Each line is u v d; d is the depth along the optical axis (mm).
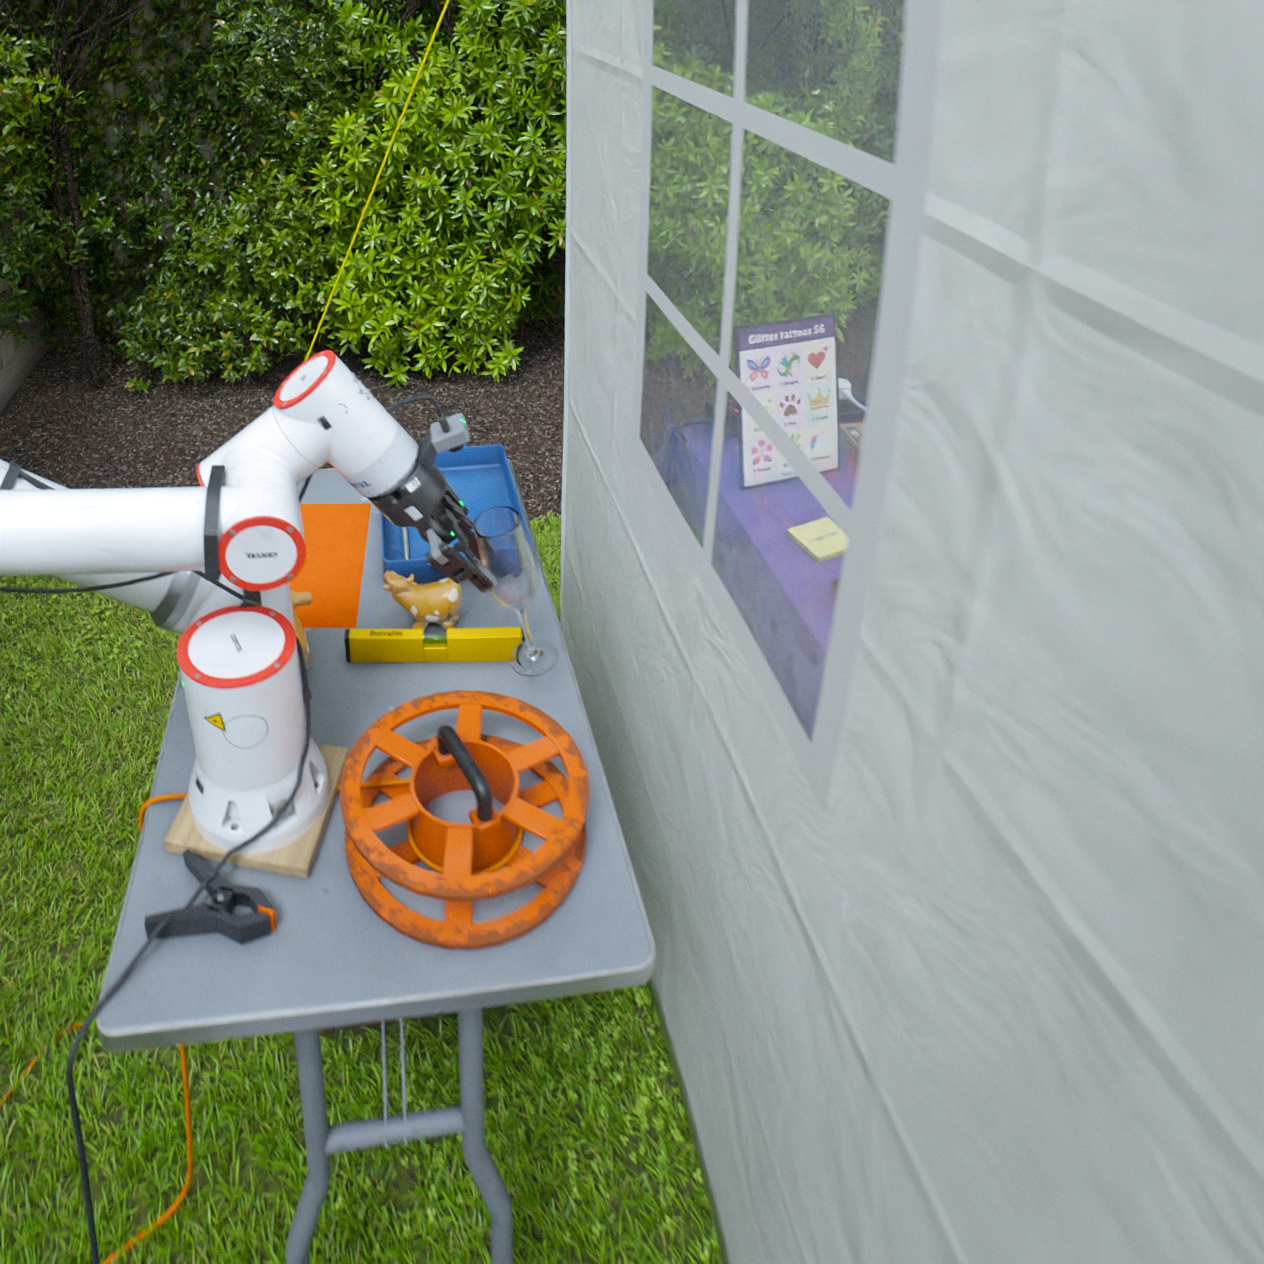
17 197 3286
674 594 1056
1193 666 338
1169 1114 364
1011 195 456
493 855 793
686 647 1013
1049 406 426
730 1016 868
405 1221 1020
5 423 3073
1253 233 311
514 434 3006
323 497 1460
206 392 3333
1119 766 375
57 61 3255
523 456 2864
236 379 3439
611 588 1378
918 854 531
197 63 3545
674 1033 1071
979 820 472
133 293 3735
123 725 1777
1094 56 390
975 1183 491
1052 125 421
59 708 1823
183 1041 670
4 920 1362
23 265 3091
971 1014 482
